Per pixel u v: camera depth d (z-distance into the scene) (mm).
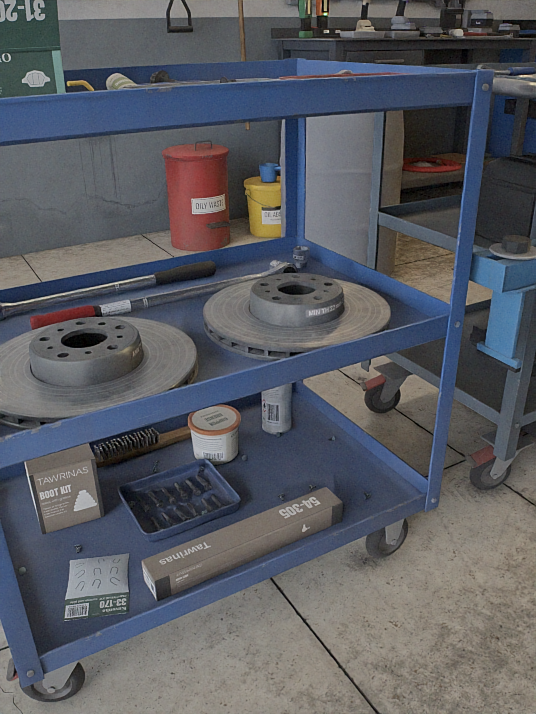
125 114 656
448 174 3500
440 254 2966
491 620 1132
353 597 1187
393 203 2491
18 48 860
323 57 3033
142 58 2981
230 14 3104
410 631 1116
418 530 1344
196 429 1296
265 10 3182
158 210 3316
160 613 961
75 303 1186
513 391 1266
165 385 857
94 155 3047
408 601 1176
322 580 1226
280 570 1060
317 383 1907
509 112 3920
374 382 1707
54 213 3060
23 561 1092
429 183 3453
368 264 1576
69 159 2997
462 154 4036
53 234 3096
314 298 1040
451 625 1125
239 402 1514
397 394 1720
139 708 991
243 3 3114
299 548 1059
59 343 897
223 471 1313
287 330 1006
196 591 979
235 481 1284
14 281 2725
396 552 1288
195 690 1019
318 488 1261
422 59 3118
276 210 3160
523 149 4010
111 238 3250
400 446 1615
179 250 3066
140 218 3285
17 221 2989
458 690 1010
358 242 2469
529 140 3955
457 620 1134
